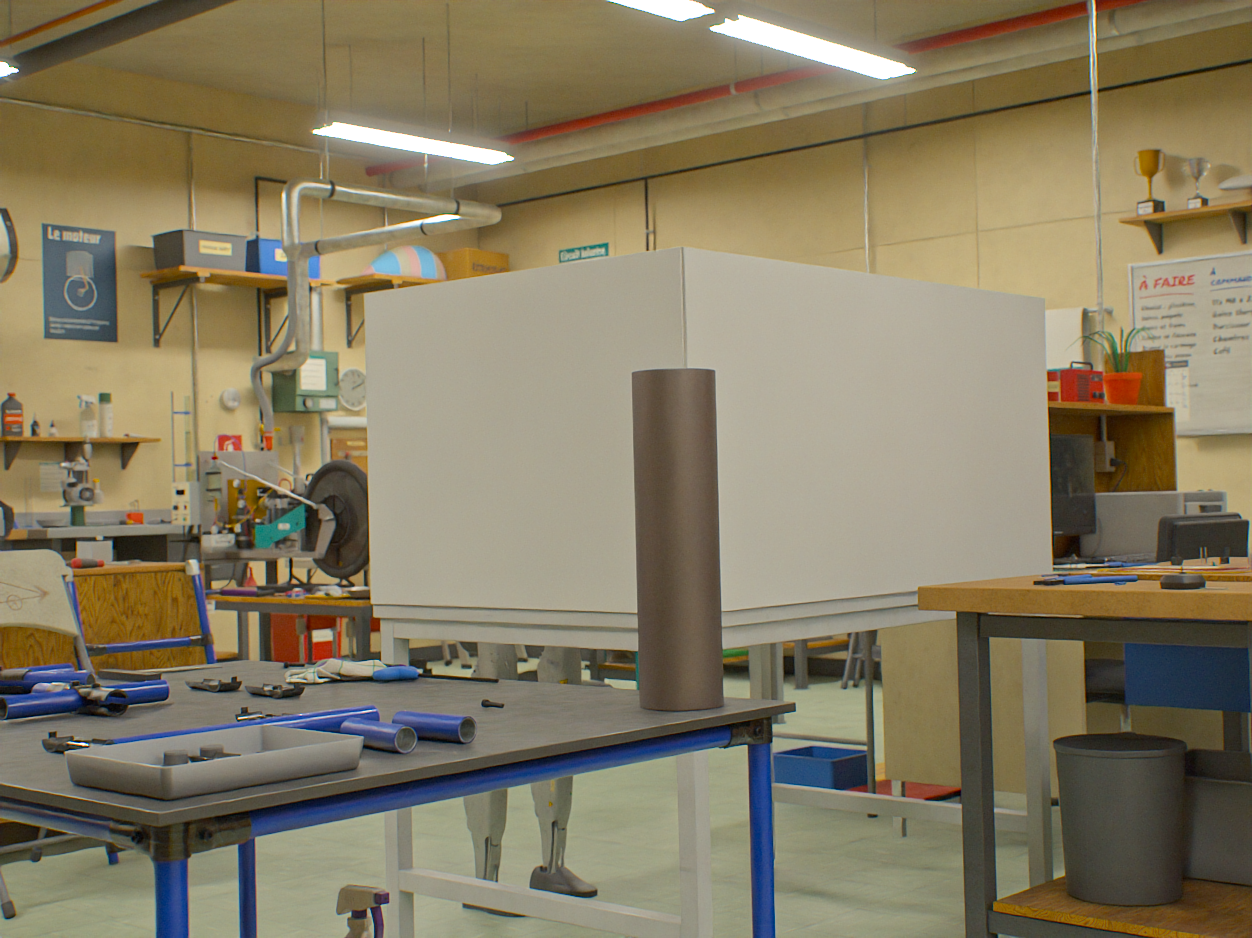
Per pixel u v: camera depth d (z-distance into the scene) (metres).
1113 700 4.899
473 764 1.691
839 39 7.338
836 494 3.377
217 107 9.595
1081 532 5.497
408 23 8.385
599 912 3.205
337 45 8.756
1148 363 5.925
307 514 7.116
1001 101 8.477
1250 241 7.644
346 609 6.458
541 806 4.322
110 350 9.061
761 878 2.059
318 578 10.009
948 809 4.151
